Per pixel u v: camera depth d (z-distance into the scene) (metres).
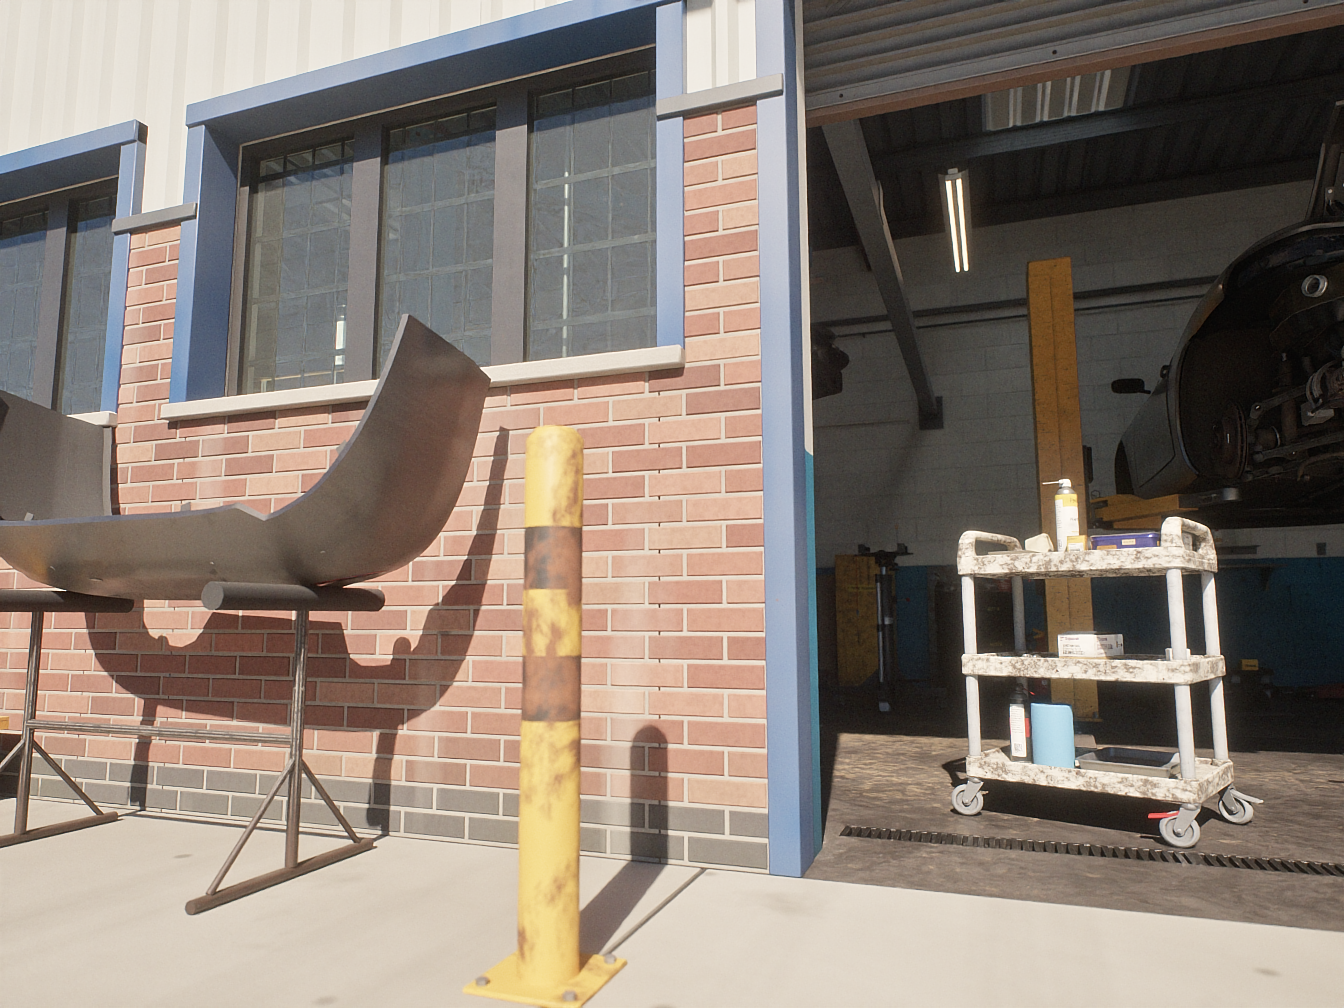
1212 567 2.825
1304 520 6.466
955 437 8.289
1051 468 5.336
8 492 2.921
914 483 8.375
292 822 2.221
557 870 1.573
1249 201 7.652
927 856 2.410
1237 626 7.325
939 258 8.532
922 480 8.349
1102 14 2.560
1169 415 4.532
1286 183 7.569
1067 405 5.360
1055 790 3.320
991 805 3.059
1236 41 2.435
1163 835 2.505
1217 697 2.828
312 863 2.272
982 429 8.213
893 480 8.444
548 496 1.652
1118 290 7.883
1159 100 6.752
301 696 2.263
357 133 3.245
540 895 1.565
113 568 2.448
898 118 7.057
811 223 8.701
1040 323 5.453
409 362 2.209
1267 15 2.376
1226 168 7.604
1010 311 8.245
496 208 2.990
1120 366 7.865
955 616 7.289
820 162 7.668
